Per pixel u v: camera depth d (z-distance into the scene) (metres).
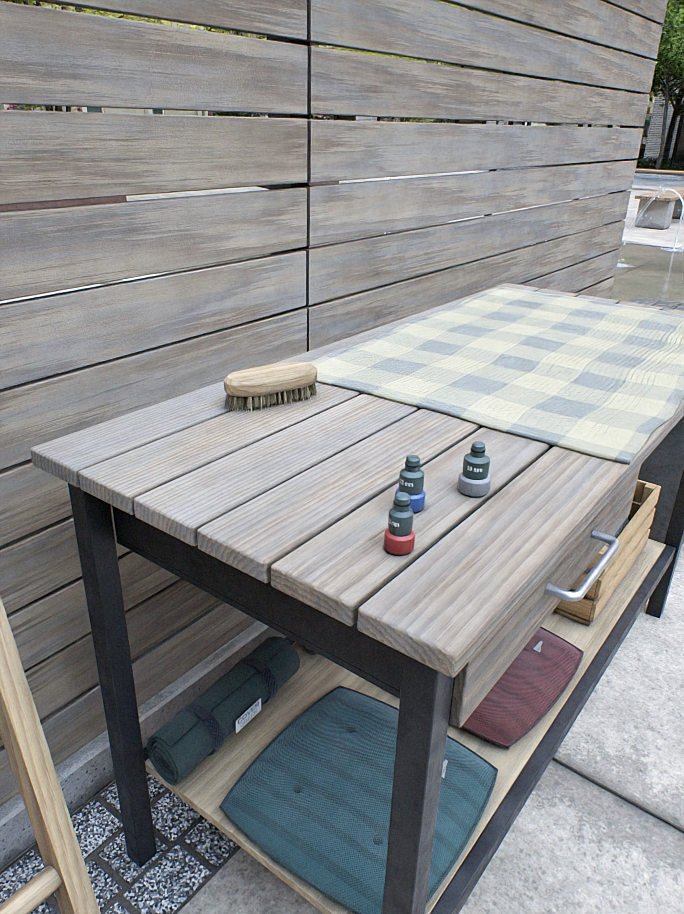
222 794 1.189
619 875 1.327
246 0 1.214
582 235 2.843
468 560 0.736
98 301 1.146
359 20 1.452
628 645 1.917
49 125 1.002
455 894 1.044
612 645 1.554
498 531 0.790
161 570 1.440
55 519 1.198
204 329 1.349
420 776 0.732
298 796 1.150
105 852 1.339
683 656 1.883
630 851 1.371
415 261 1.889
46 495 1.171
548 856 1.358
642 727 1.656
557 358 1.373
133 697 1.165
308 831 1.090
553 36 2.159
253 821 1.116
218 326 1.376
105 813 1.414
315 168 1.470
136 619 1.423
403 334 1.497
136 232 1.168
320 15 1.361
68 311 1.108
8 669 0.741
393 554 0.742
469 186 2.005
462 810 1.139
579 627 1.608
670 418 1.109
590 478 0.915
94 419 1.204
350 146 1.540
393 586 0.692
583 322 1.628
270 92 1.314
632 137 2.992
